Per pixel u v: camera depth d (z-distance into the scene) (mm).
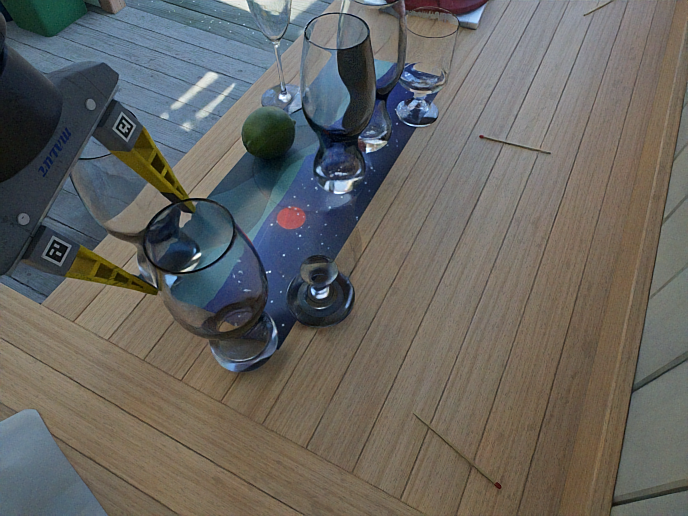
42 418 433
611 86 698
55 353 467
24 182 224
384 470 411
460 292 508
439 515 393
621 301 457
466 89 692
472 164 610
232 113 661
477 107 671
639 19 794
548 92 690
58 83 234
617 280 497
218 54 2220
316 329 483
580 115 663
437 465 414
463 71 715
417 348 473
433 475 409
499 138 637
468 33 769
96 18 2376
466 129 646
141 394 446
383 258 531
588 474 366
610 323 462
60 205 1721
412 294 506
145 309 494
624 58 735
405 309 496
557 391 450
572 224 558
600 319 491
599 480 353
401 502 398
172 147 1887
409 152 621
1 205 216
